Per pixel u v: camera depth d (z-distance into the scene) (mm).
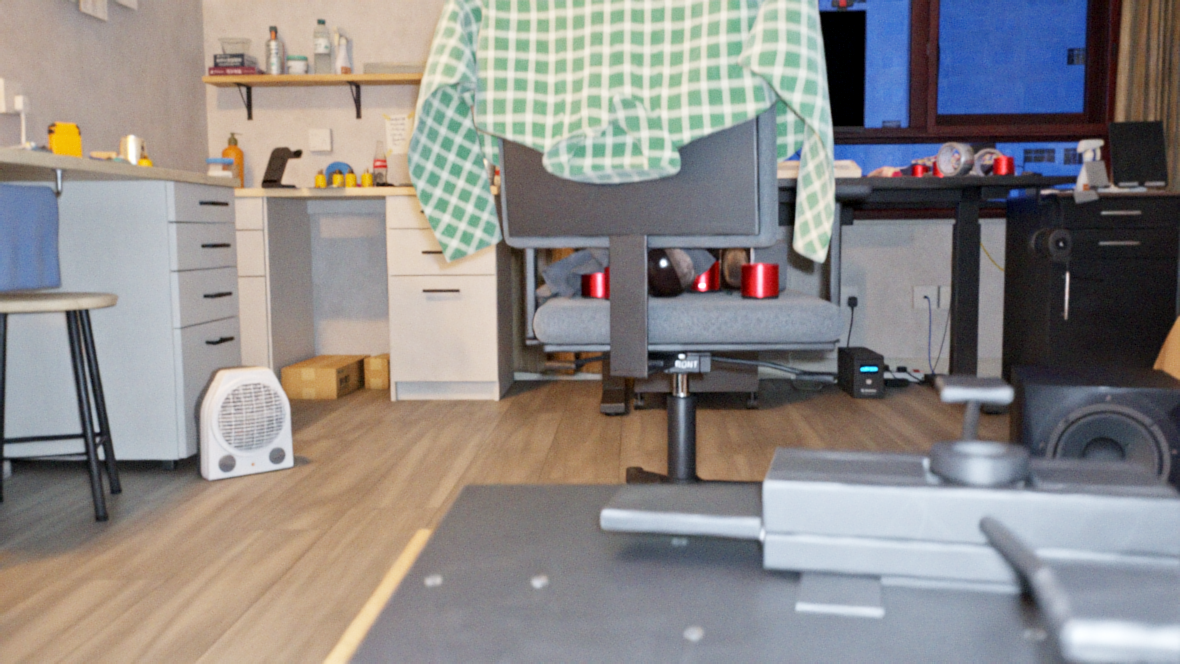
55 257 2019
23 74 2881
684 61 1448
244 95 4120
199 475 2566
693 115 1445
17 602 1687
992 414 3302
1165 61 3912
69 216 2561
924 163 3827
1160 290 3523
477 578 546
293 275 3914
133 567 1860
